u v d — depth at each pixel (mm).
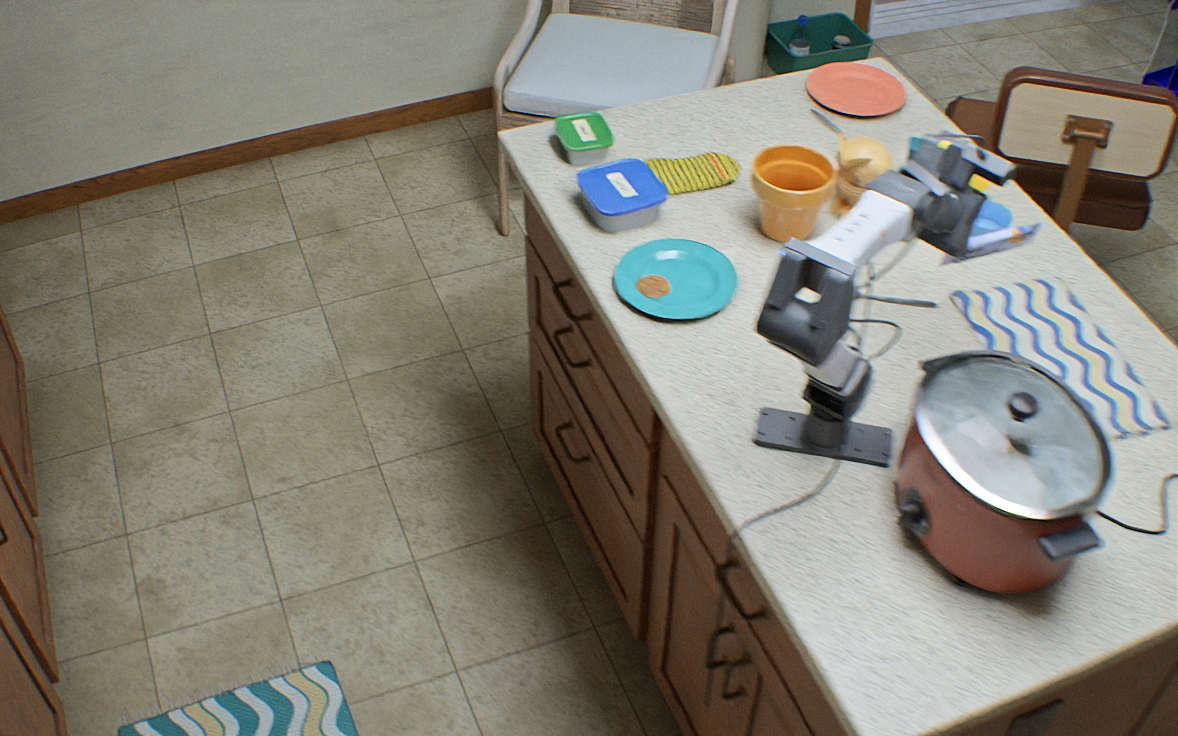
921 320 2027
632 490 2302
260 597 2727
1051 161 2639
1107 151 2593
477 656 2634
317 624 2682
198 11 3472
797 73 2553
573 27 3429
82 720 2491
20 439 2750
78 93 3490
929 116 2453
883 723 1512
